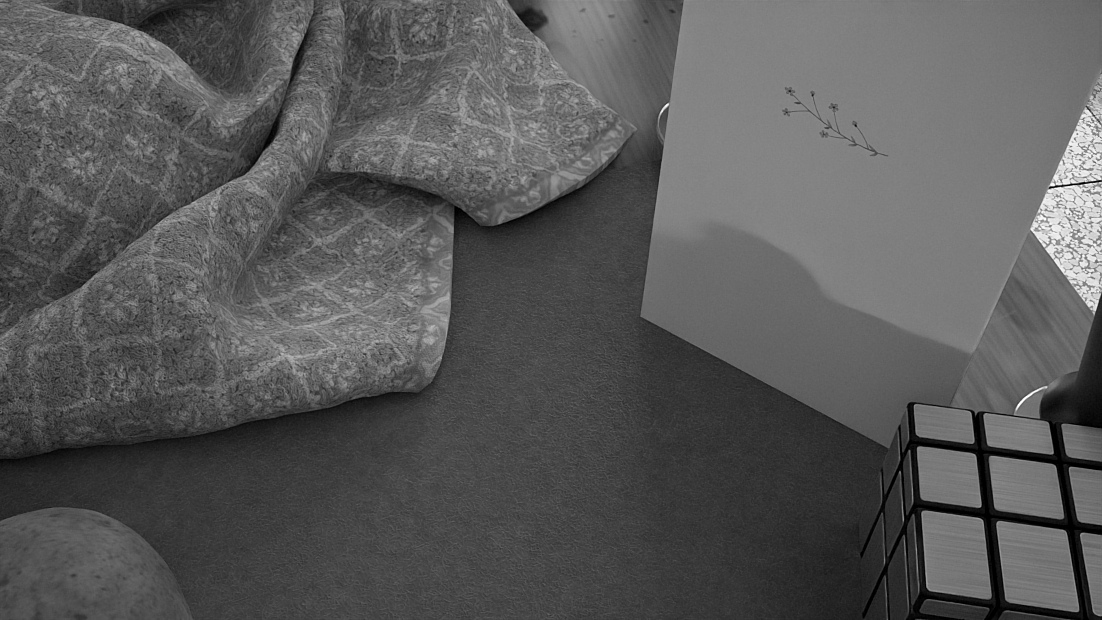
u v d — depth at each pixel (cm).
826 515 35.6
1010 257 30.3
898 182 31.0
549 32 51.8
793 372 37.7
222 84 45.2
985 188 29.6
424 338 37.8
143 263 35.5
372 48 46.4
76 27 39.5
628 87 49.3
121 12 45.4
